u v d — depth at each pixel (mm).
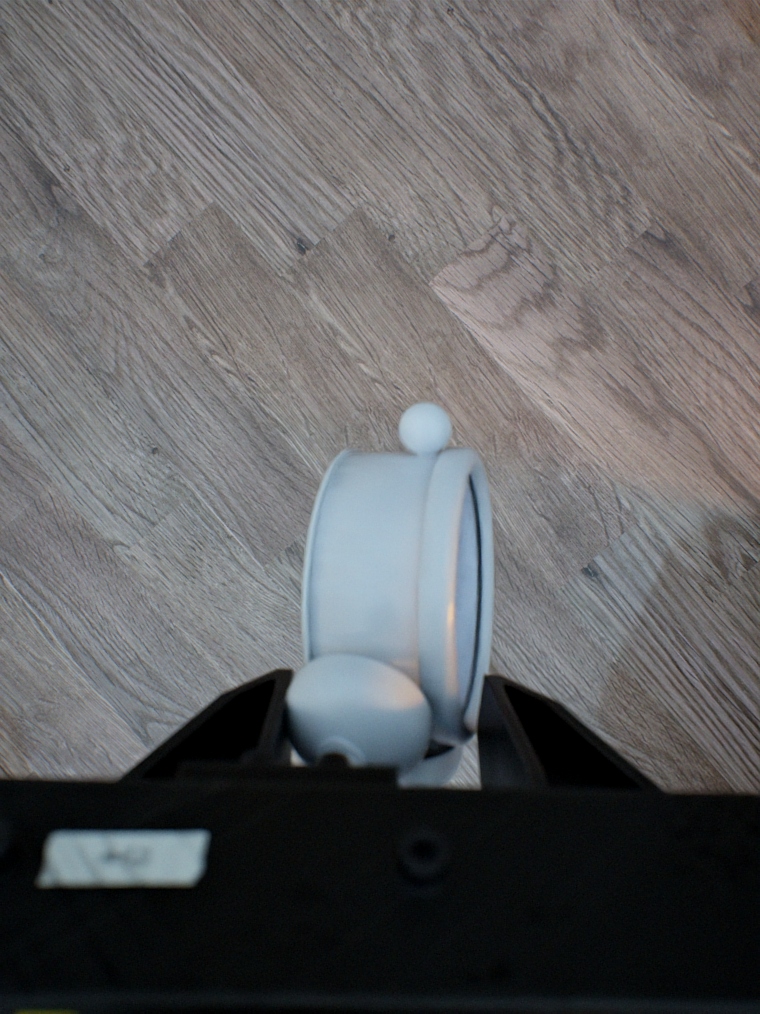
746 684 461
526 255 469
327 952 63
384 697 123
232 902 66
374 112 475
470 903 67
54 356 488
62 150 487
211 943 63
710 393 462
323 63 477
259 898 66
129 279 484
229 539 480
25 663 489
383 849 71
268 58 479
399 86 474
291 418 478
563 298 467
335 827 73
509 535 469
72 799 74
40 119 488
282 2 478
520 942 64
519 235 469
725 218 461
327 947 63
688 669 463
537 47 468
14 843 68
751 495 460
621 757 124
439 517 133
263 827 73
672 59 463
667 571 464
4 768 490
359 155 475
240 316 480
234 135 480
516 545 469
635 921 66
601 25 466
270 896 67
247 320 480
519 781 113
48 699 488
